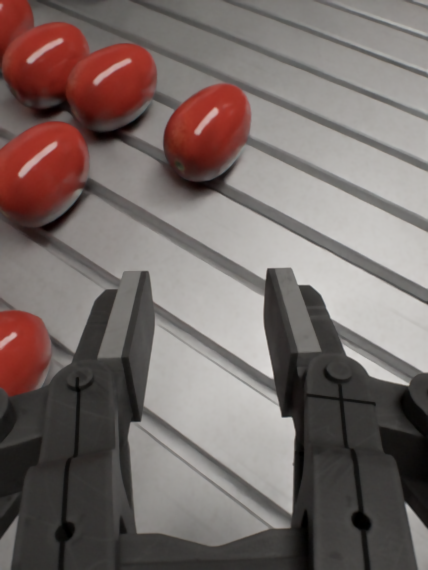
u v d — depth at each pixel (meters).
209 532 0.189
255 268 0.255
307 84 0.337
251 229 0.269
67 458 0.062
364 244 0.263
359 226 0.269
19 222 0.246
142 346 0.100
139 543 0.054
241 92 0.266
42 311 0.242
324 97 0.329
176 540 0.054
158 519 0.192
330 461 0.056
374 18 0.384
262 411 0.215
